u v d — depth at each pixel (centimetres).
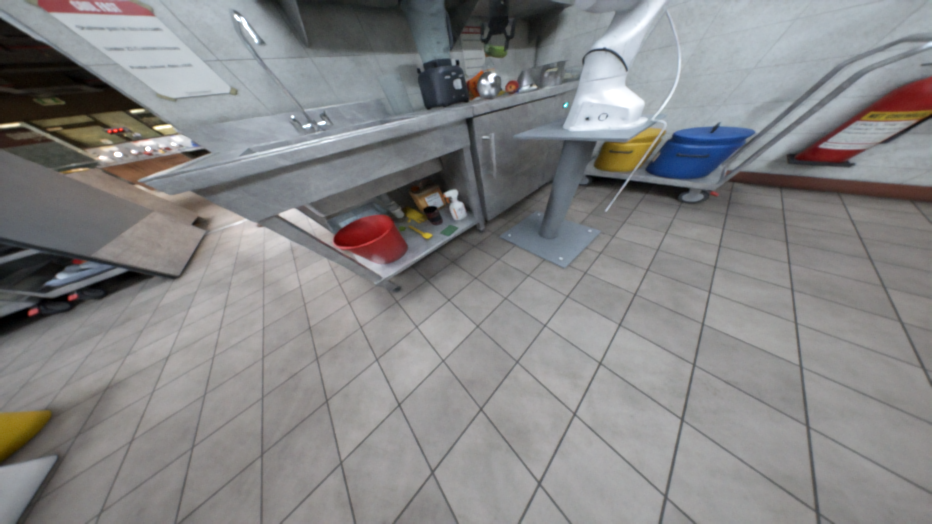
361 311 88.3
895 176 91.0
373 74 88.2
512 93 89.6
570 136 49.7
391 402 59.2
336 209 60.3
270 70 62.9
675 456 43.3
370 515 43.1
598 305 73.9
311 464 51.0
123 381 78.1
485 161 81.4
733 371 53.2
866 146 83.5
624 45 39.4
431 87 79.1
